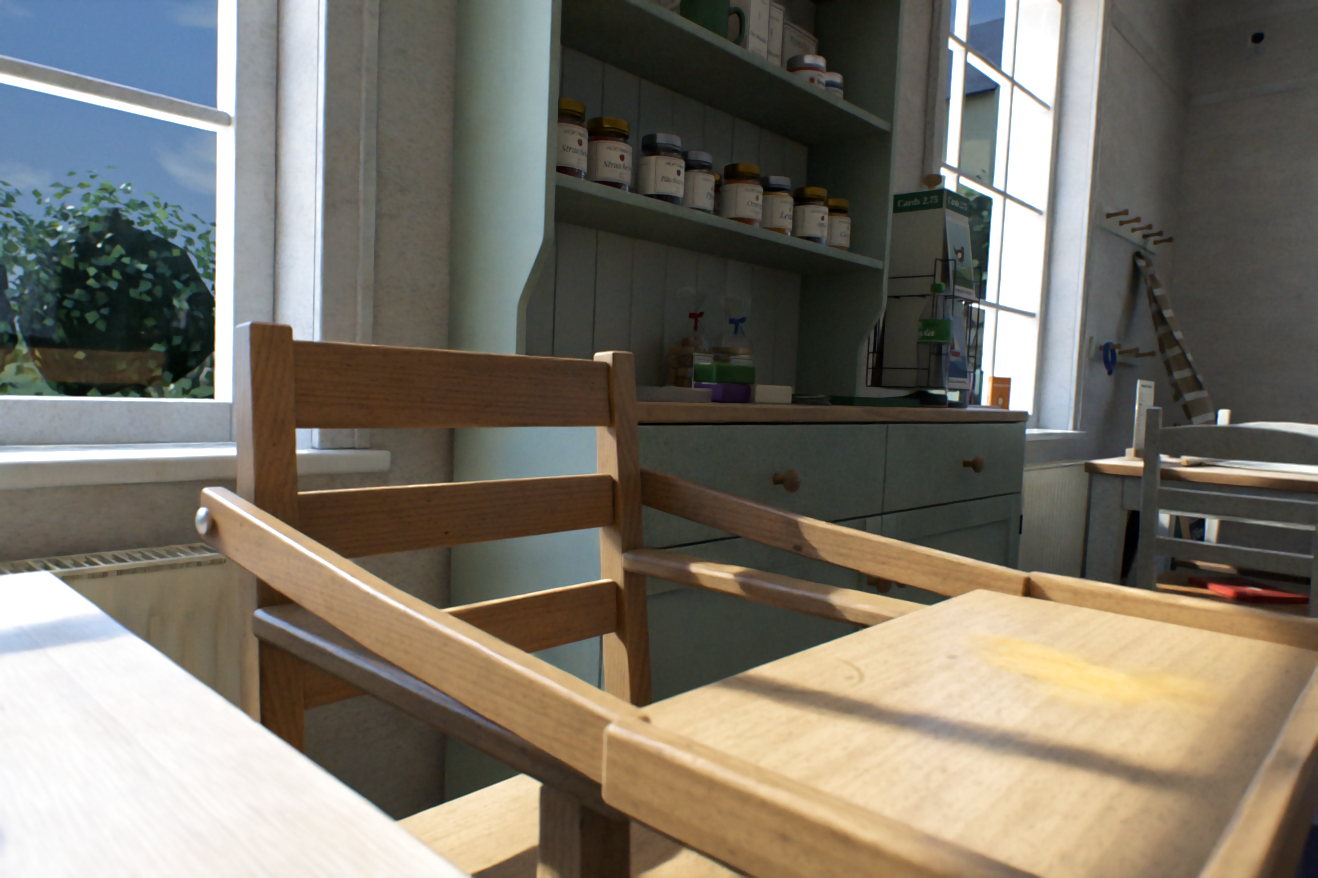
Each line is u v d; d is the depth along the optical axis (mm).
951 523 1736
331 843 281
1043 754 343
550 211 1127
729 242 1519
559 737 343
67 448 1001
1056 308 3288
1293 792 283
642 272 1540
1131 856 268
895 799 300
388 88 1176
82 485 910
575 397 800
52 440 1020
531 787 704
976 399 2577
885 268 1769
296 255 1151
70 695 395
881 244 1771
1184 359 3605
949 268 1856
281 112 1172
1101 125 3216
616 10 1233
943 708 390
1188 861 267
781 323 1859
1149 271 3711
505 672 365
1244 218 4019
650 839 632
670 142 1323
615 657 840
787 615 1344
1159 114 3844
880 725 366
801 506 1335
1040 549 2818
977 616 557
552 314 1398
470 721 411
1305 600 2068
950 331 1725
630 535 836
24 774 318
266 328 587
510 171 1165
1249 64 3994
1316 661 489
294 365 607
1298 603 2068
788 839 262
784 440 1289
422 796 1301
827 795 265
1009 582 624
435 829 633
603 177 1250
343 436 1145
